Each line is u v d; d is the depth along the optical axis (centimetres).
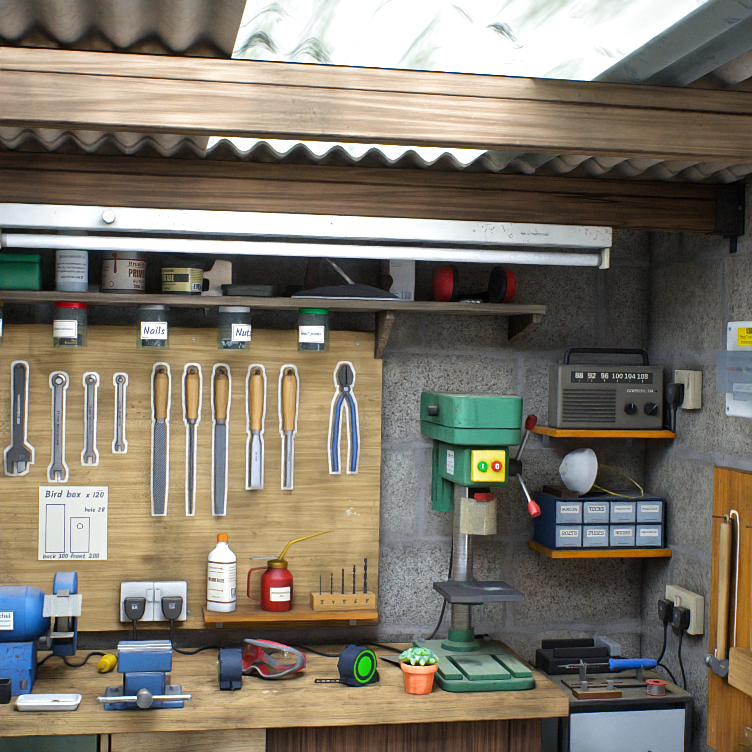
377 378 289.4
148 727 235.4
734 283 262.8
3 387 273.8
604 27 153.1
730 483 256.6
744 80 186.4
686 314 286.1
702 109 179.1
